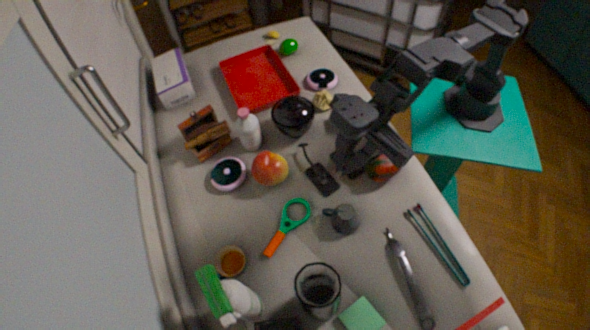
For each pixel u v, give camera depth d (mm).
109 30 579
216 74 879
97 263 292
